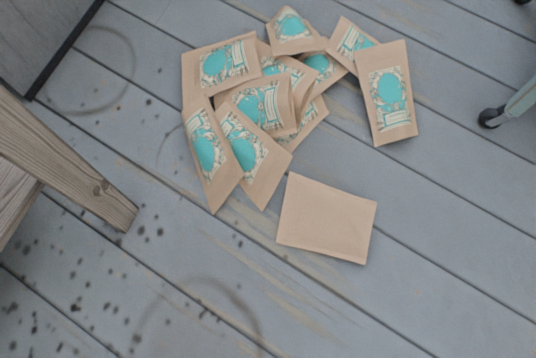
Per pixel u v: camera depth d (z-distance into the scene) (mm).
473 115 798
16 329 659
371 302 675
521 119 795
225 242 710
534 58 846
